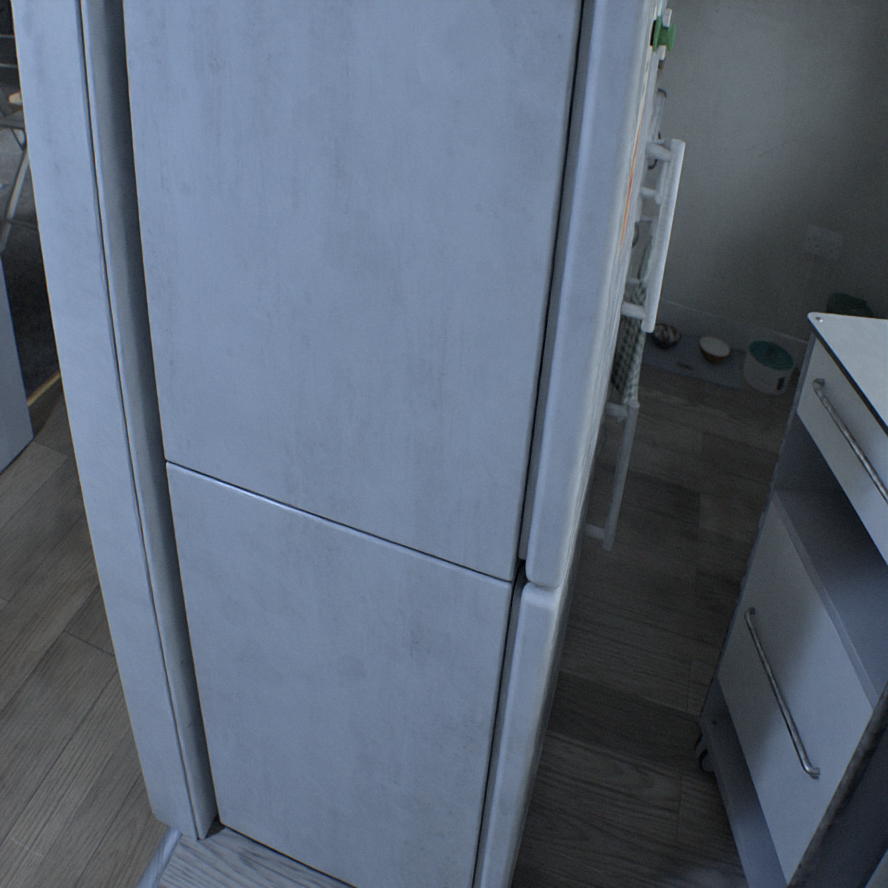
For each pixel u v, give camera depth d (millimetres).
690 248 2981
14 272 3022
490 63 706
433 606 1017
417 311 842
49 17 784
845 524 1300
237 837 1466
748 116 2702
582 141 715
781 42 2556
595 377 823
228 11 759
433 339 850
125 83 863
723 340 3079
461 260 801
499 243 780
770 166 2751
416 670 1079
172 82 812
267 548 1070
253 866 1428
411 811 1227
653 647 1923
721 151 2788
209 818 1461
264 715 1241
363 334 875
